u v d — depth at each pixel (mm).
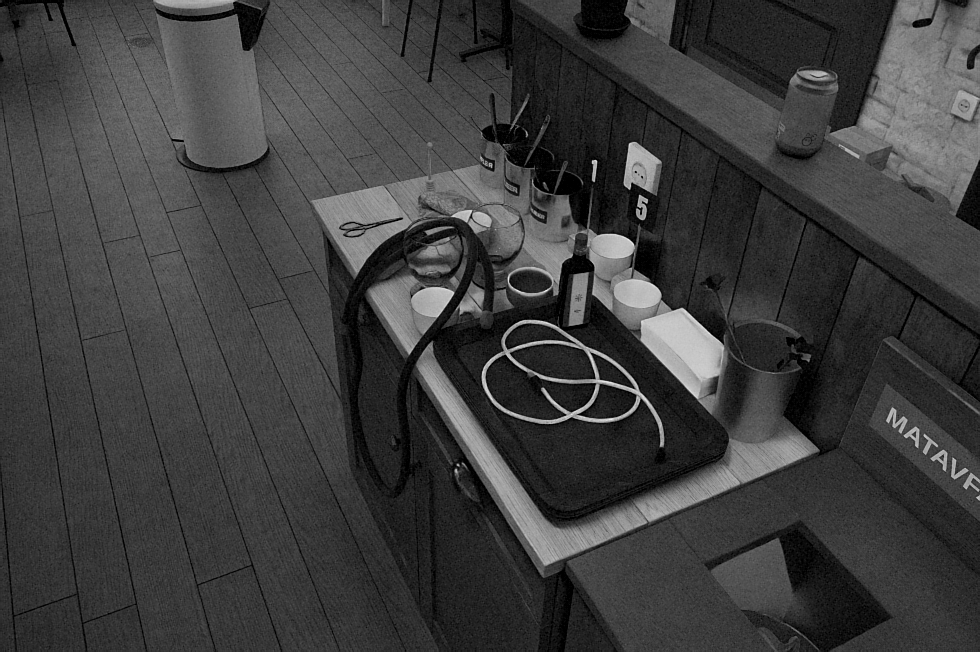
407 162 3784
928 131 3277
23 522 2236
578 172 1716
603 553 1068
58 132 3901
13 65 4453
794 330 1255
